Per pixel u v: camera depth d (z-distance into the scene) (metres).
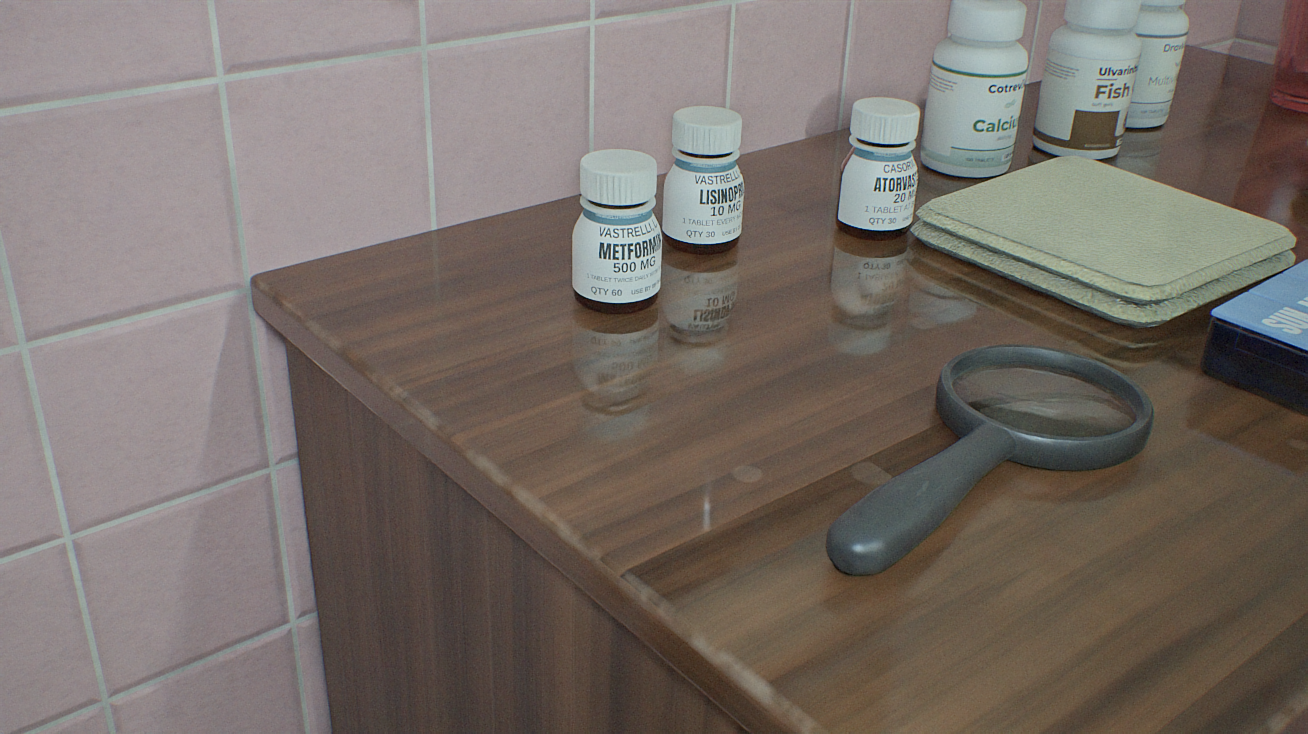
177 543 0.670
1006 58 0.738
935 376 0.544
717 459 0.480
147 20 0.557
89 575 0.644
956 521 0.449
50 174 0.556
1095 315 0.604
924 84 0.920
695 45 0.765
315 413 0.636
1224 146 0.845
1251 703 0.371
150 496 0.649
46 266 0.570
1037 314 0.603
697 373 0.540
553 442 0.487
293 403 0.657
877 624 0.397
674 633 0.398
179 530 0.667
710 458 0.481
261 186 0.621
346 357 0.548
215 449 0.662
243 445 0.672
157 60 0.566
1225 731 0.360
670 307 0.598
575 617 0.477
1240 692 0.375
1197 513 0.458
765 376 0.540
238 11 0.581
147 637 0.680
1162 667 0.383
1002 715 0.363
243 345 0.649
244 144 0.607
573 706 0.500
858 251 0.665
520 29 0.681
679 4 0.745
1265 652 0.391
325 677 0.773
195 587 0.687
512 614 0.520
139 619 0.673
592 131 0.740
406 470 0.565
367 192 0.660
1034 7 0.968
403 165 0.668
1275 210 0.739
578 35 0.707
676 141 0.634
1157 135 0.862
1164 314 0.589
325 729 0.790
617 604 0.421
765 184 0.752
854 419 0.510
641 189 0.563
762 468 0.475
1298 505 0.464
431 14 0.644
